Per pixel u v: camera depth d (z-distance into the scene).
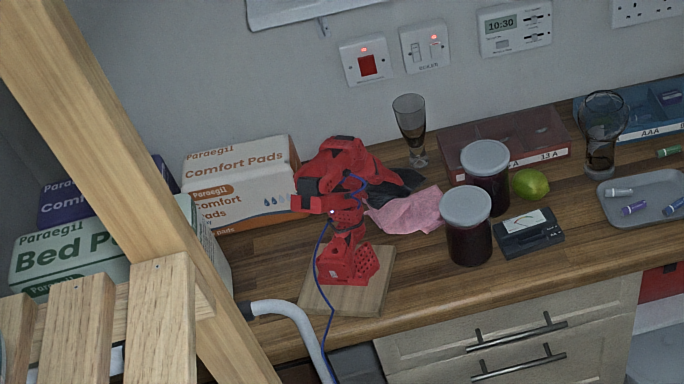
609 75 1.435
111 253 1.038
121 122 0.445
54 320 0.491
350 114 1.360
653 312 1.609
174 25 1.138
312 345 1.130
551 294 1.245
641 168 1.318
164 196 0.498
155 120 1.265
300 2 0.954
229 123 1.309
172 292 0.496
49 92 0.401
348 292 1.184
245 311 1.044
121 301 0.521
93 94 0.410
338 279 1.190
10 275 1.032
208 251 1.113
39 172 1.286
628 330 1.403
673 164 1.317
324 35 1.198
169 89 1.224
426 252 1.244
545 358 1.340
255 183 1.229
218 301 0.576
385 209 1.298
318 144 1.397
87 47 0.415
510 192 1.312
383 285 1.186
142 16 1.113
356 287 1.189
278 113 1.318
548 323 1.263
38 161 1.267
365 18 1.213
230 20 1.156
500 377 1.438
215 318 0.590
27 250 1.057
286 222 1.321
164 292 0.497
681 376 1.846
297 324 1.092
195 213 1.098
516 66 1.365
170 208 0.505
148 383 0.452
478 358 1.350
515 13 1.241
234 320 0.610
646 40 1.388
